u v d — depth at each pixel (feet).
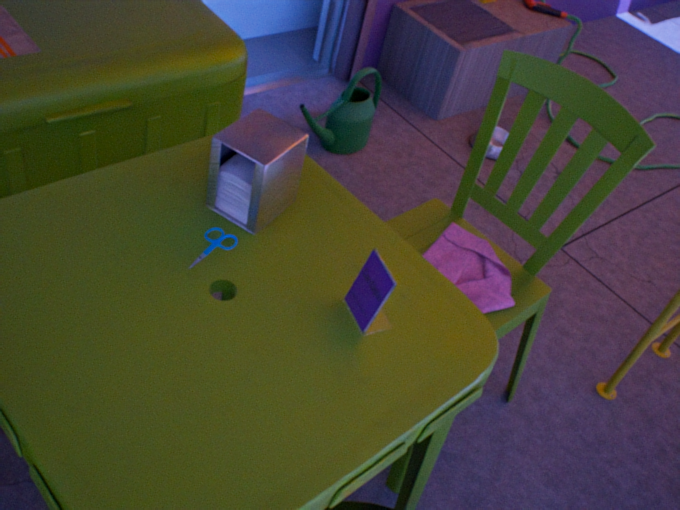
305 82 9.685
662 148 10.317
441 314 3.747
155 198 3.955
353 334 3.529
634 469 6.164
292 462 2.963
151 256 3.637
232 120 6.292
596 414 6.520
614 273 8.040
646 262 8.302
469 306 3.831
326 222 4.093
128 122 5.581
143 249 3.661
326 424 3.127
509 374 6.659
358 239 4.042
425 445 4.530
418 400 3.319
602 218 8.764
